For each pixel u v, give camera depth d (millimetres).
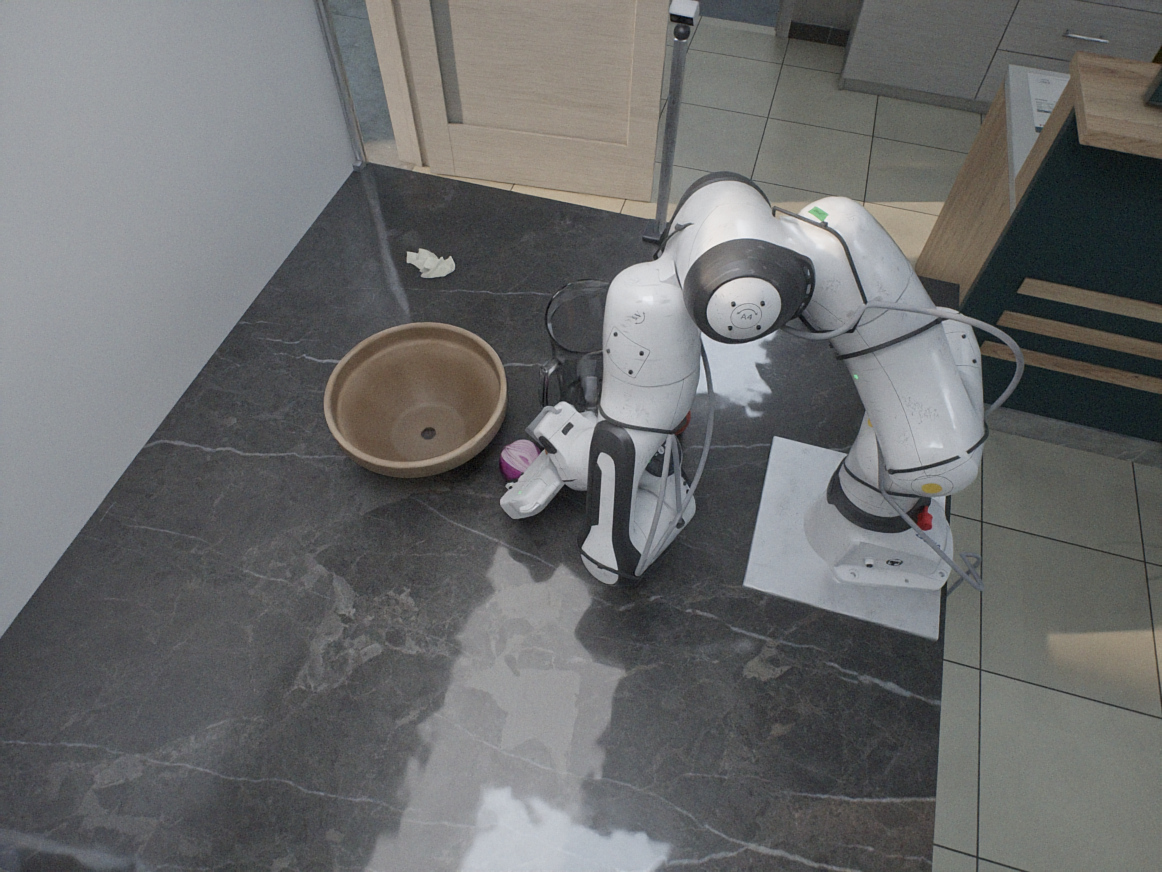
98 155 1051
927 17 3078
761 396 1344
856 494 1034
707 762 1002
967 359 879
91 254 1082
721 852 943
